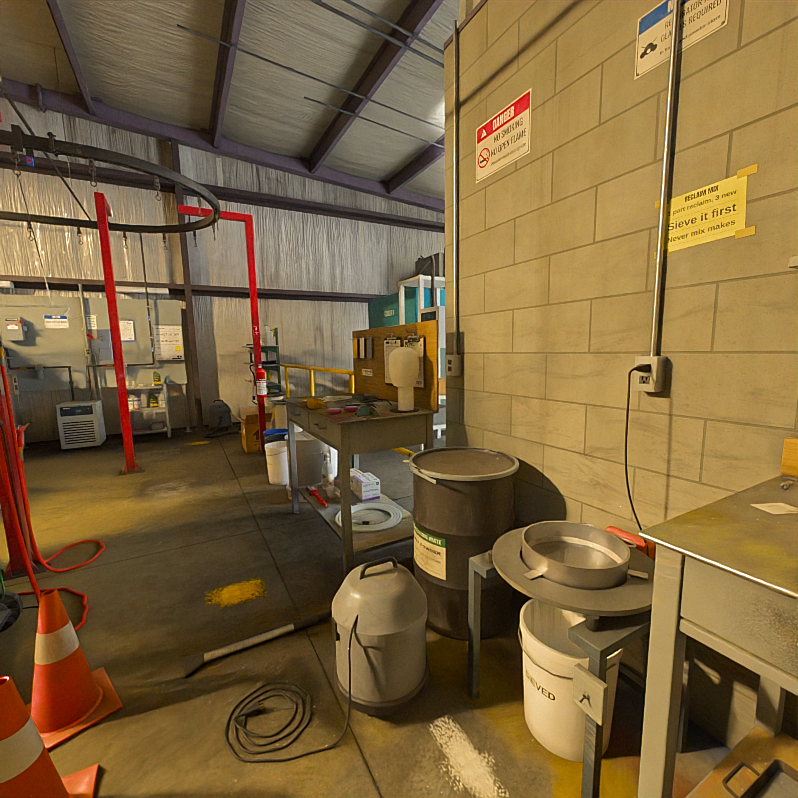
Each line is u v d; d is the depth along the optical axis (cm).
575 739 118.1
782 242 102.3
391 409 226.4
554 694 118.3
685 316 123.2
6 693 96.1
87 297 556.7
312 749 124.7
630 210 135.1
